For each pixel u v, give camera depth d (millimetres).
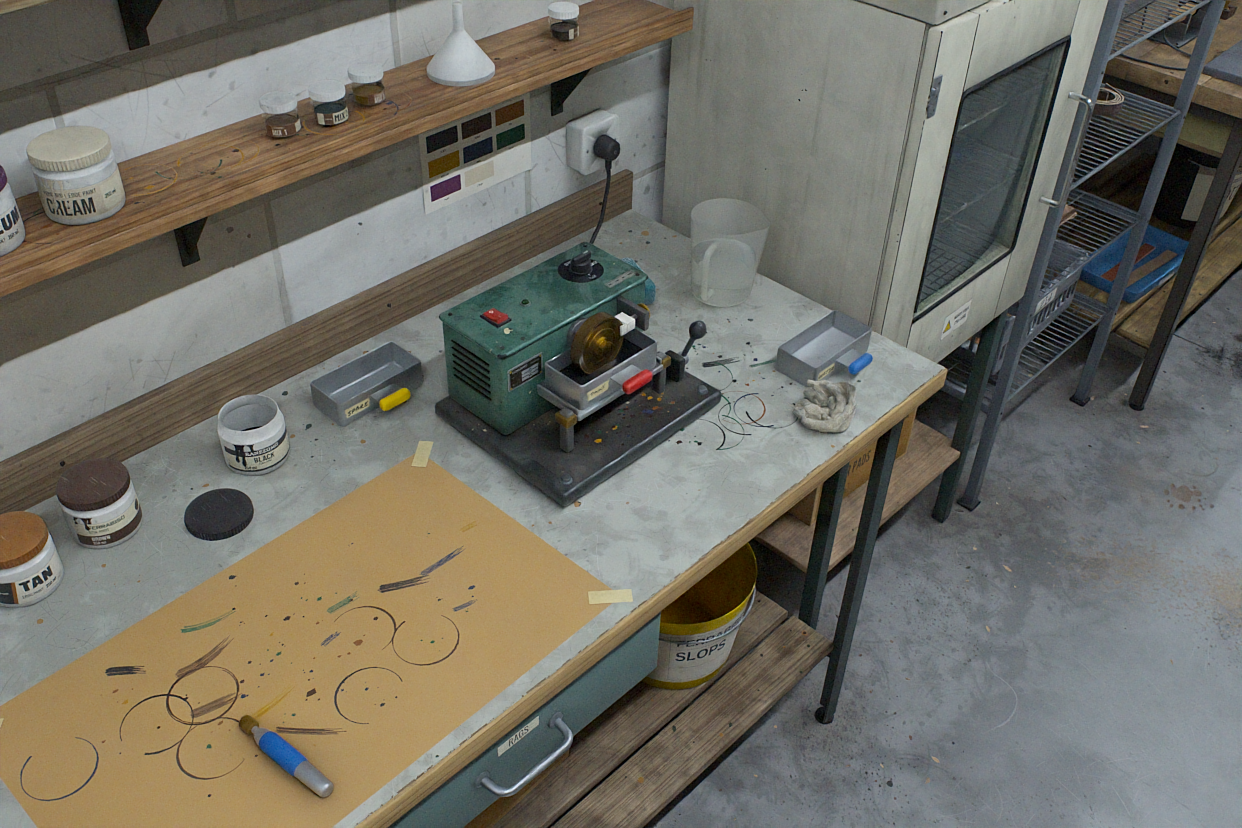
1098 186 3523
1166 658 2365
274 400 1588
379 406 1578
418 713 1197
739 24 1763
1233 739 2214
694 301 1800
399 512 1425
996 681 2312
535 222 1855
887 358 1697
